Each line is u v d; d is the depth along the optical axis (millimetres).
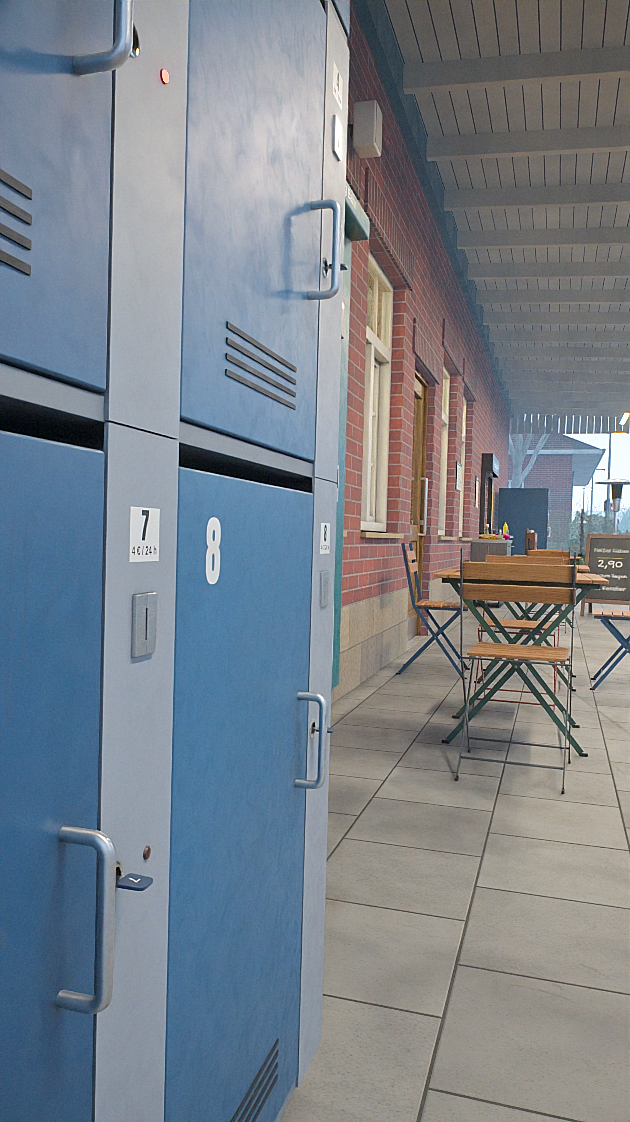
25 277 519
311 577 1152
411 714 4074
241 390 874
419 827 2479
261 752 975
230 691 874
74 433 698
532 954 1733
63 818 581
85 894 613
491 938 1798
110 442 624
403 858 2235
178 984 775
